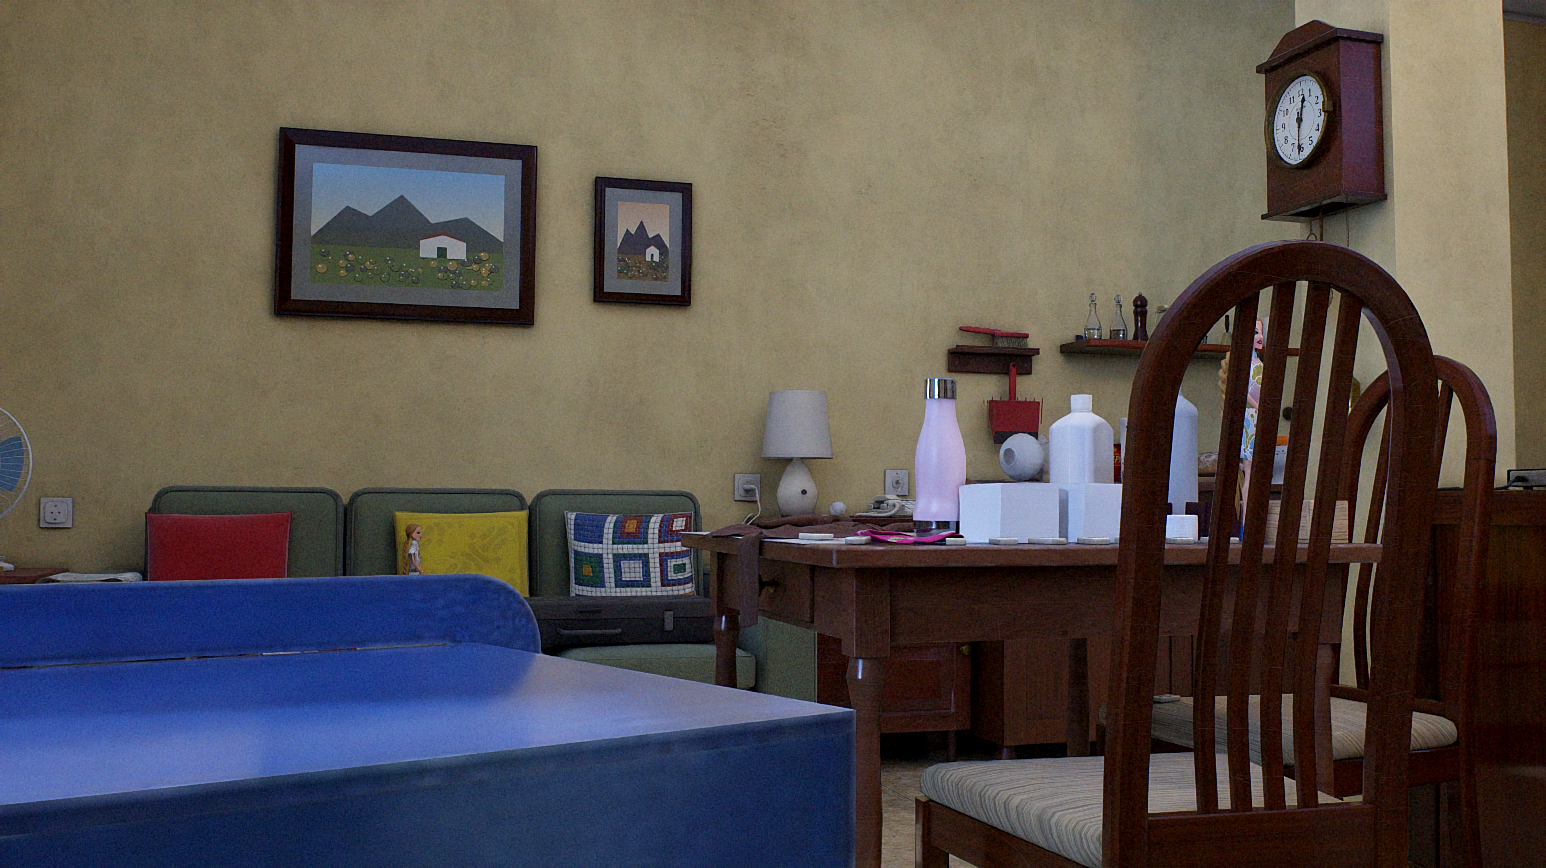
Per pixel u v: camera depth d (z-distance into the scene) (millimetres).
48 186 3813
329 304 3990
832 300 4458
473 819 484
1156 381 1275
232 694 626
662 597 3614
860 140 4513
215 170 3942
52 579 3303
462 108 4151
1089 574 1716
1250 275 1275
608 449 4228
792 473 4210
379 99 4083
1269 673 1365
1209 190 4884
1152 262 4803
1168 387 1279
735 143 4391
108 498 3819
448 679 689
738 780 556
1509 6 5253
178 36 3930
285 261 3960
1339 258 1291
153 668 719
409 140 4069
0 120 3785
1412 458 1344
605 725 550
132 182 3876
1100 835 1351
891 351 4508
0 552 3734
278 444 3955
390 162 4066
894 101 4555
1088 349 4576
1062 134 4727
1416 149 2841
